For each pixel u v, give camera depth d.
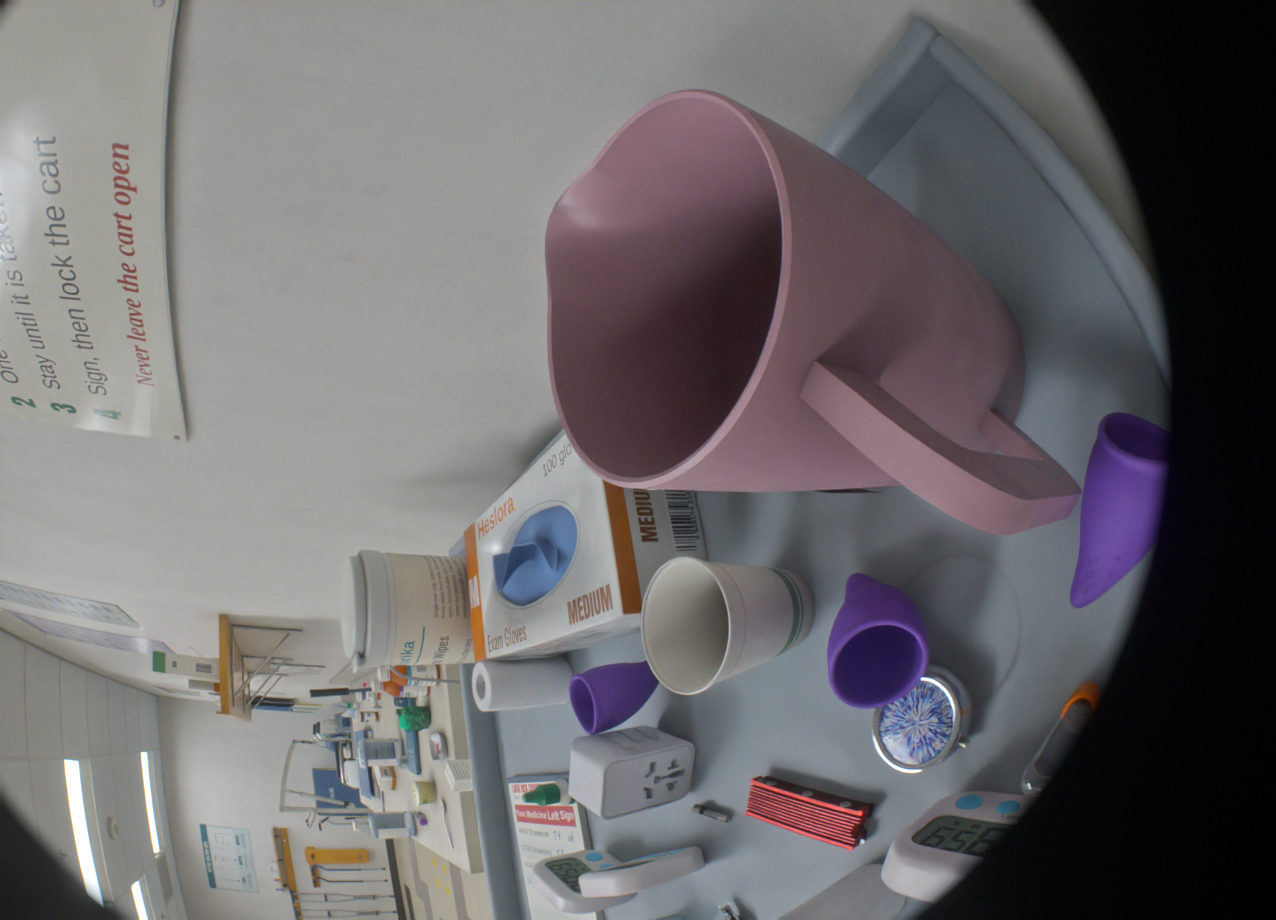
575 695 0.367
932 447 0.082
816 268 0.102
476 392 0.486
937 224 0.210
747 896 0.232
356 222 0.318
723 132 0.152
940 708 0.165
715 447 0.115
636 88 0.261
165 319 0.348
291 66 0.226
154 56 0.194
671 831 0.312
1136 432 0.110
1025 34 0.190
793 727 0.251
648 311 0.207
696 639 0.279
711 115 0.141
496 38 0.231
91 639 1.638
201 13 0.188
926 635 0.175
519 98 0.262
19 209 0.237
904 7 0.201
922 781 0.168
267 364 0.419
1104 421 0.115
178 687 3.532
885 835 0.173
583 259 0.201
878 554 0.230
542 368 0.467
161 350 0.374
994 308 0.152
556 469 0.392
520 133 0.281
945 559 0.194
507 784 0.551
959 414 0.142
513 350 0.442
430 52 0.234
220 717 5.411
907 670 0.184
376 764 1.445
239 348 0.398
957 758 0.156
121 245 0.286
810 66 0.245
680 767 0.309
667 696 0.352
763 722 0.271
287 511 0.661
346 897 4.690
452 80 0.249
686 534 0.344
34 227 0.252
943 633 0.186
